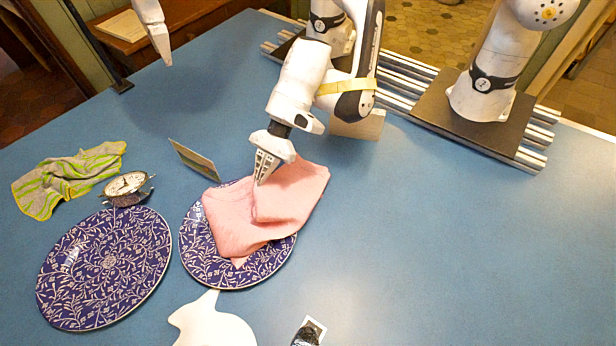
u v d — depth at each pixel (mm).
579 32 1158
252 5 1582
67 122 923
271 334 568
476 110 823
